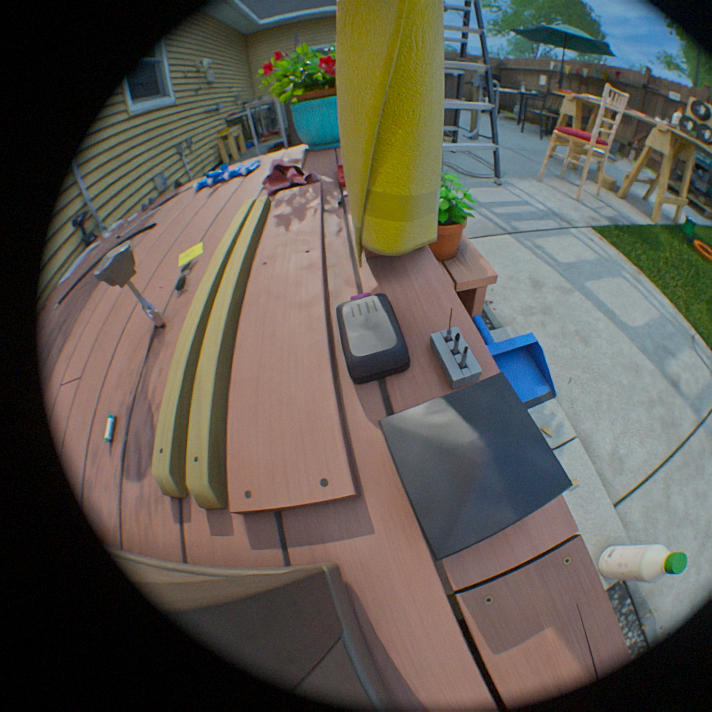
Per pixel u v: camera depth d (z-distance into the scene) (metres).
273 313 0.345
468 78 5.747
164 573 0.084
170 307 0.393
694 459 0.539
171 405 0.233
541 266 1.132
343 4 0.135
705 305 1.018
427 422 0.182
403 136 0.246
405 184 0.288
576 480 0.544
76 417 0.205
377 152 0.256
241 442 0.227
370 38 0.158
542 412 0.678
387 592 0.164
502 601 0.156
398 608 0.154
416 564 0.184
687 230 1.615
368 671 0.089
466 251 0.848
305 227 0.502
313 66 0.673
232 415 0.245
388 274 0.436
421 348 0.341
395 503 0.222
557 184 1.915
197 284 0.435
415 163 0.277
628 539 0.437
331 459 0.225
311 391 0.271
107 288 0.460
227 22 1.983
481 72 2.253
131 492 0.171
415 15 0.150
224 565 0.155
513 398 0.201
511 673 0.099
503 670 0.103
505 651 0.119
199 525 0.176
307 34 3.655
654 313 0.960
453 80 2.388
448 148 1.557
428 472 0.160
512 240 1.264
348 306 0.325
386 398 0.298
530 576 0.170
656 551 0.276
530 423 0.187
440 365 0.322
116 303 0.409
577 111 1.924
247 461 0.214
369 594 0.162
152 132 1.342
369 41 0.161
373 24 0.147
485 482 0.147
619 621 0.287
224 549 0.166
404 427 0.182
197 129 2.230
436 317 0.375
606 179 1.972
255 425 0.241
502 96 6.131
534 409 0.685
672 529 0.419
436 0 0.146
